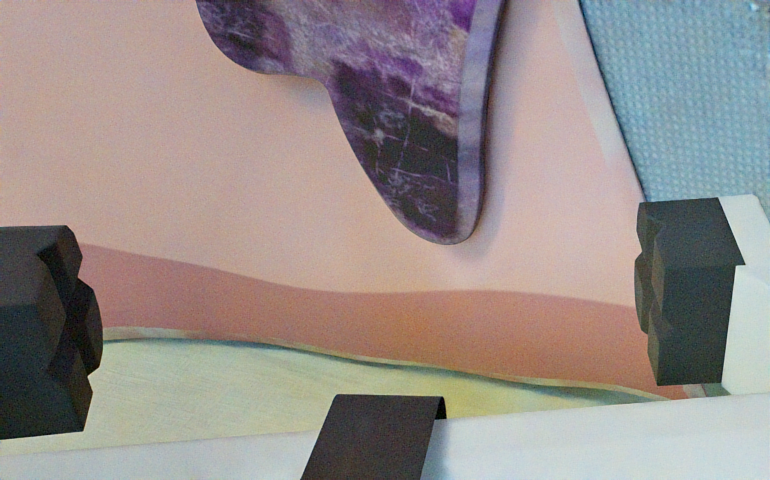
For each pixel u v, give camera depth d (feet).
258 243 0.791
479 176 0.665
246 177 0.755
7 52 0.766
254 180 0.754
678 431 0.322
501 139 0.658
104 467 0.294
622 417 0.327
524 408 0.887
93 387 0.948
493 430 0.318
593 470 0.307
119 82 0.745
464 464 0.304
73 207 0.851
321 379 0.931
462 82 0.613
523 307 0.743
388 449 0.298
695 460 0.314
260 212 0.770
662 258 0.436
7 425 0.411
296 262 0.791
